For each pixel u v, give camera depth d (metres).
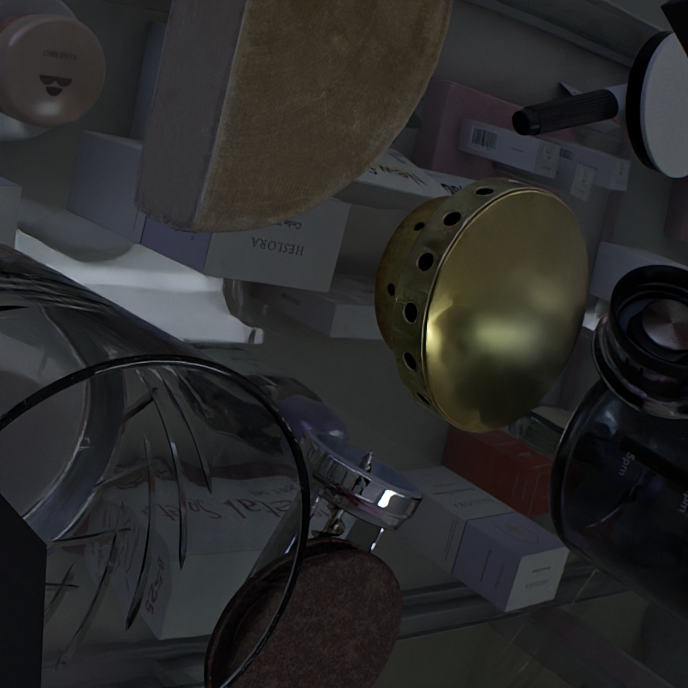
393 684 1.994
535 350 0.317
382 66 0.258
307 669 0.321
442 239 0.289
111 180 0.460
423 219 0.313
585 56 0.863
